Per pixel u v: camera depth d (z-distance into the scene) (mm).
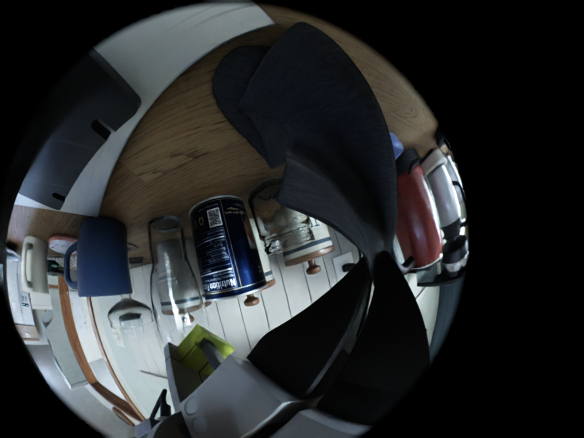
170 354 57
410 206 111
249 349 320
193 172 123
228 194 177
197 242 173
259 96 53
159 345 367
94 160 59
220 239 158
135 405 299
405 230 134
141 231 206
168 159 99
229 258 153
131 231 195
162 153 91
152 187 124
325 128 50
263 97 54
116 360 391
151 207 155
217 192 166
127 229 184
